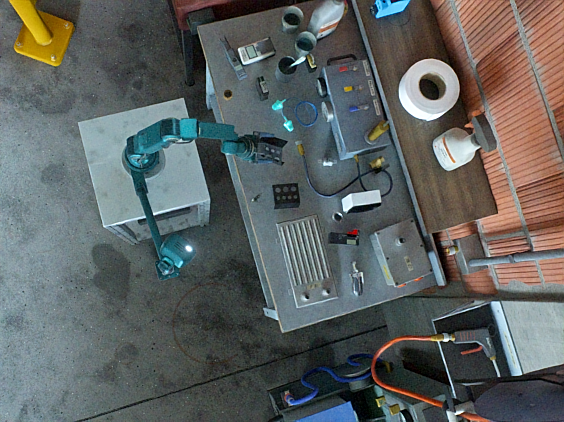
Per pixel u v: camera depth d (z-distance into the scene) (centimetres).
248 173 217.8
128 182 215.2
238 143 188.9
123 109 304.2
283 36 226.0
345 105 214.4
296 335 299.8
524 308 168.0
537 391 114.9
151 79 307.8
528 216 158.0
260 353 296.7
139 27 310.5
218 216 302.9
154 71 308.5
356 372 227.2
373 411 244.8
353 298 216.5
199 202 217.7
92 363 287.1
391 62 173.8
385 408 223.3
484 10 152.9
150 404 287.7
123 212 213.6
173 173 217.4
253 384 294.4
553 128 138.9
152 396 288.3
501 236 175.0
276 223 216.7
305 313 213.8
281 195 214.4
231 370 294.1
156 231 189.0
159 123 179.7
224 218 303.1
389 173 224.0
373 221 220.9
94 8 309.0
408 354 283.2
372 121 214.8
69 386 284.6
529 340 170.0
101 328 289.6
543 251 145.3
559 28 127.7
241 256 301.7
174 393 289.6
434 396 189.6
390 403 213.0
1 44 301.2
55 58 298.6
